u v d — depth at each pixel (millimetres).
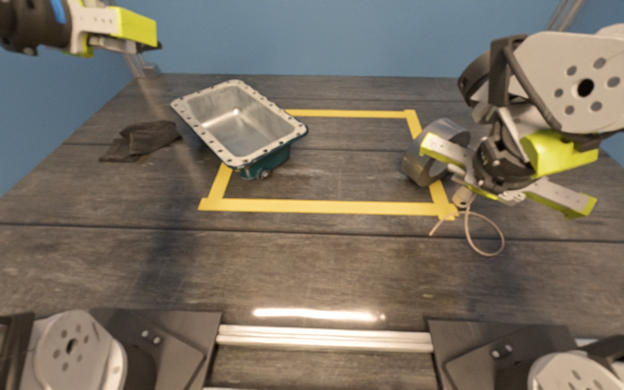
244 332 339
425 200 511
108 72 763
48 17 218
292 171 566
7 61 522
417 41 784
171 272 413
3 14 197
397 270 415
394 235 458
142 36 231
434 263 423
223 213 491
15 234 461
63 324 202
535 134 198
